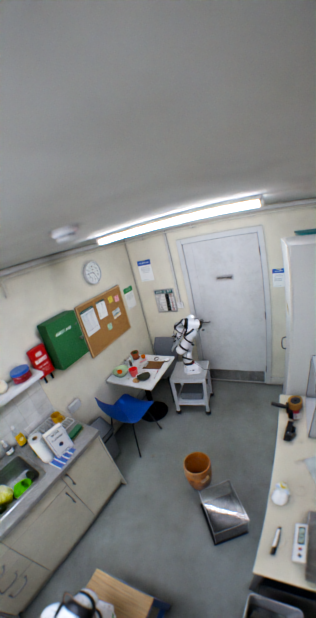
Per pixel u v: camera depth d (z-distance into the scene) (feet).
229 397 9.081
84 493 4.837
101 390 8.348
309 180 2.228
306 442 3.393
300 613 1.747
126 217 3.142
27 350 5.877
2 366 5.199
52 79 0.306
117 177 1.150
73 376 7.250
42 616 1.229
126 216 3.027
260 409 7.869
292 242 3.940
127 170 1.068
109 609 2.055
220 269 8.273
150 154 0.905
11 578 2.706
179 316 10.084
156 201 2.339
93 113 0.478
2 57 0.212
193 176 1.495
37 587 3.080
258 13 0.199
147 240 9.321
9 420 5.154
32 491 3.757
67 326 6.575
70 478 4.404
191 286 9.196
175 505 5.296
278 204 6.198
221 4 0.187
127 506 5.561
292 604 2.224
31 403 5.800
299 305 3.958
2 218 1.176
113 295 9.136
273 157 1.182
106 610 1.998
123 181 1.262
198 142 0.844
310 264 3.555
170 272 9.414
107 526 4.995
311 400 4.258
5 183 0.732
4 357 5.269
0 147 0.481
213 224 7.682
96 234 4.648
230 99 0.498
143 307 10.909
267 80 0.395
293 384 4.640
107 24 0.209
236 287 8.228
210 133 0.756
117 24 0.213
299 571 1.599
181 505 5.252
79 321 7.549
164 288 9.886
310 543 1.791
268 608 2.229
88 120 0.507
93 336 8.105
